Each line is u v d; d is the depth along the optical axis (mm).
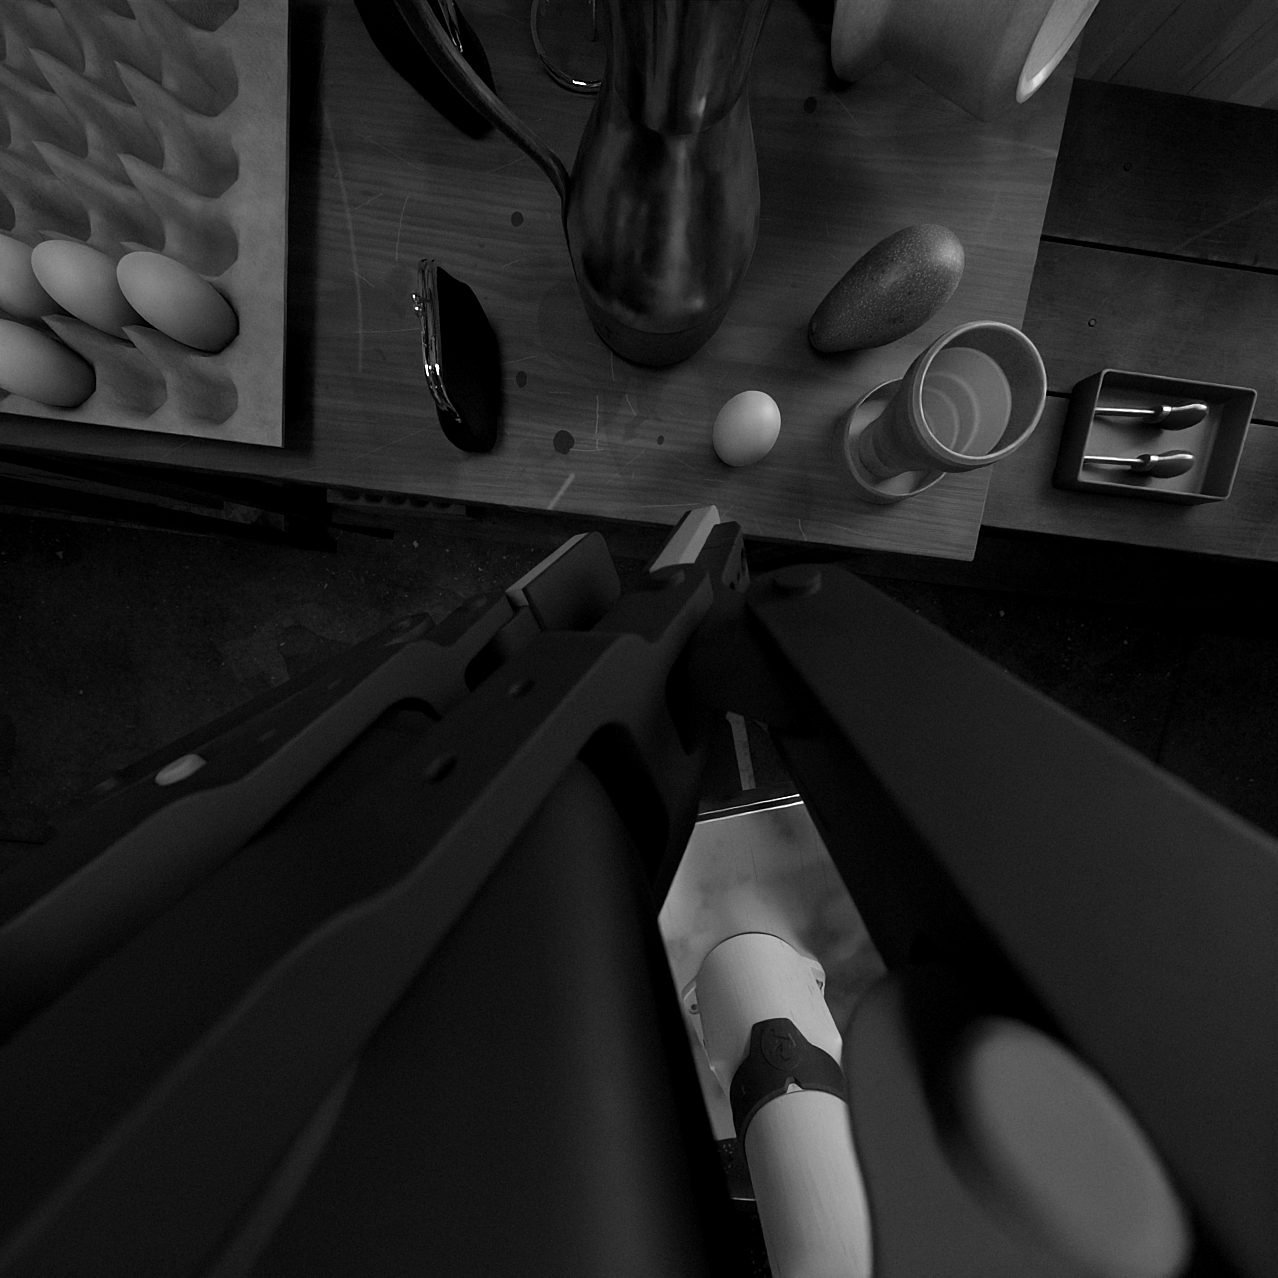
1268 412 354
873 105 259
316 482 282
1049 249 335
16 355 220
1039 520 361
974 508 290
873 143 262
